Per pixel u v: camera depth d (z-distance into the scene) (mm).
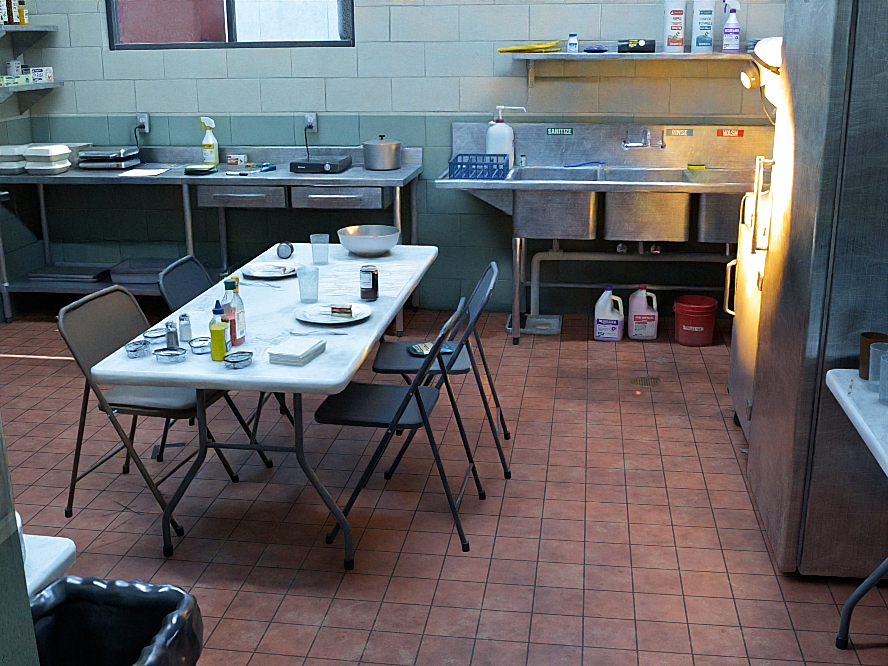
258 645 2765
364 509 3569
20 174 5713
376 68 5799
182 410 3306
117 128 6137
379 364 3780
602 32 5557
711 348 5359
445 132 5847
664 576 3102
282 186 5418
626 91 5629
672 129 5607
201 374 2767
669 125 5604
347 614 2915
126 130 6132
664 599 2974
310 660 2697
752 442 3605
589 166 5737
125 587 1637
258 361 2874
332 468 3911
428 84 5782
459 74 5739
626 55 5288
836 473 2920
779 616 2874
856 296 2765
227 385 2755
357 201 5380
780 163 3242
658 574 3114
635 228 5156
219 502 3629
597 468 3888
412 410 3314
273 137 6008
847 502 2940
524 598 2991
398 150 5660
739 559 3195
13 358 5295
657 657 2693
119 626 1634
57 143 6170
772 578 3079
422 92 5800
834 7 2566
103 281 5964
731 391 4207
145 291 5756
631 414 4438
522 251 5819
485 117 5788
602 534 3371
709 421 4347
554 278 6000
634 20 5513
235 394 4733
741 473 3826
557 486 3737
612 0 5500
